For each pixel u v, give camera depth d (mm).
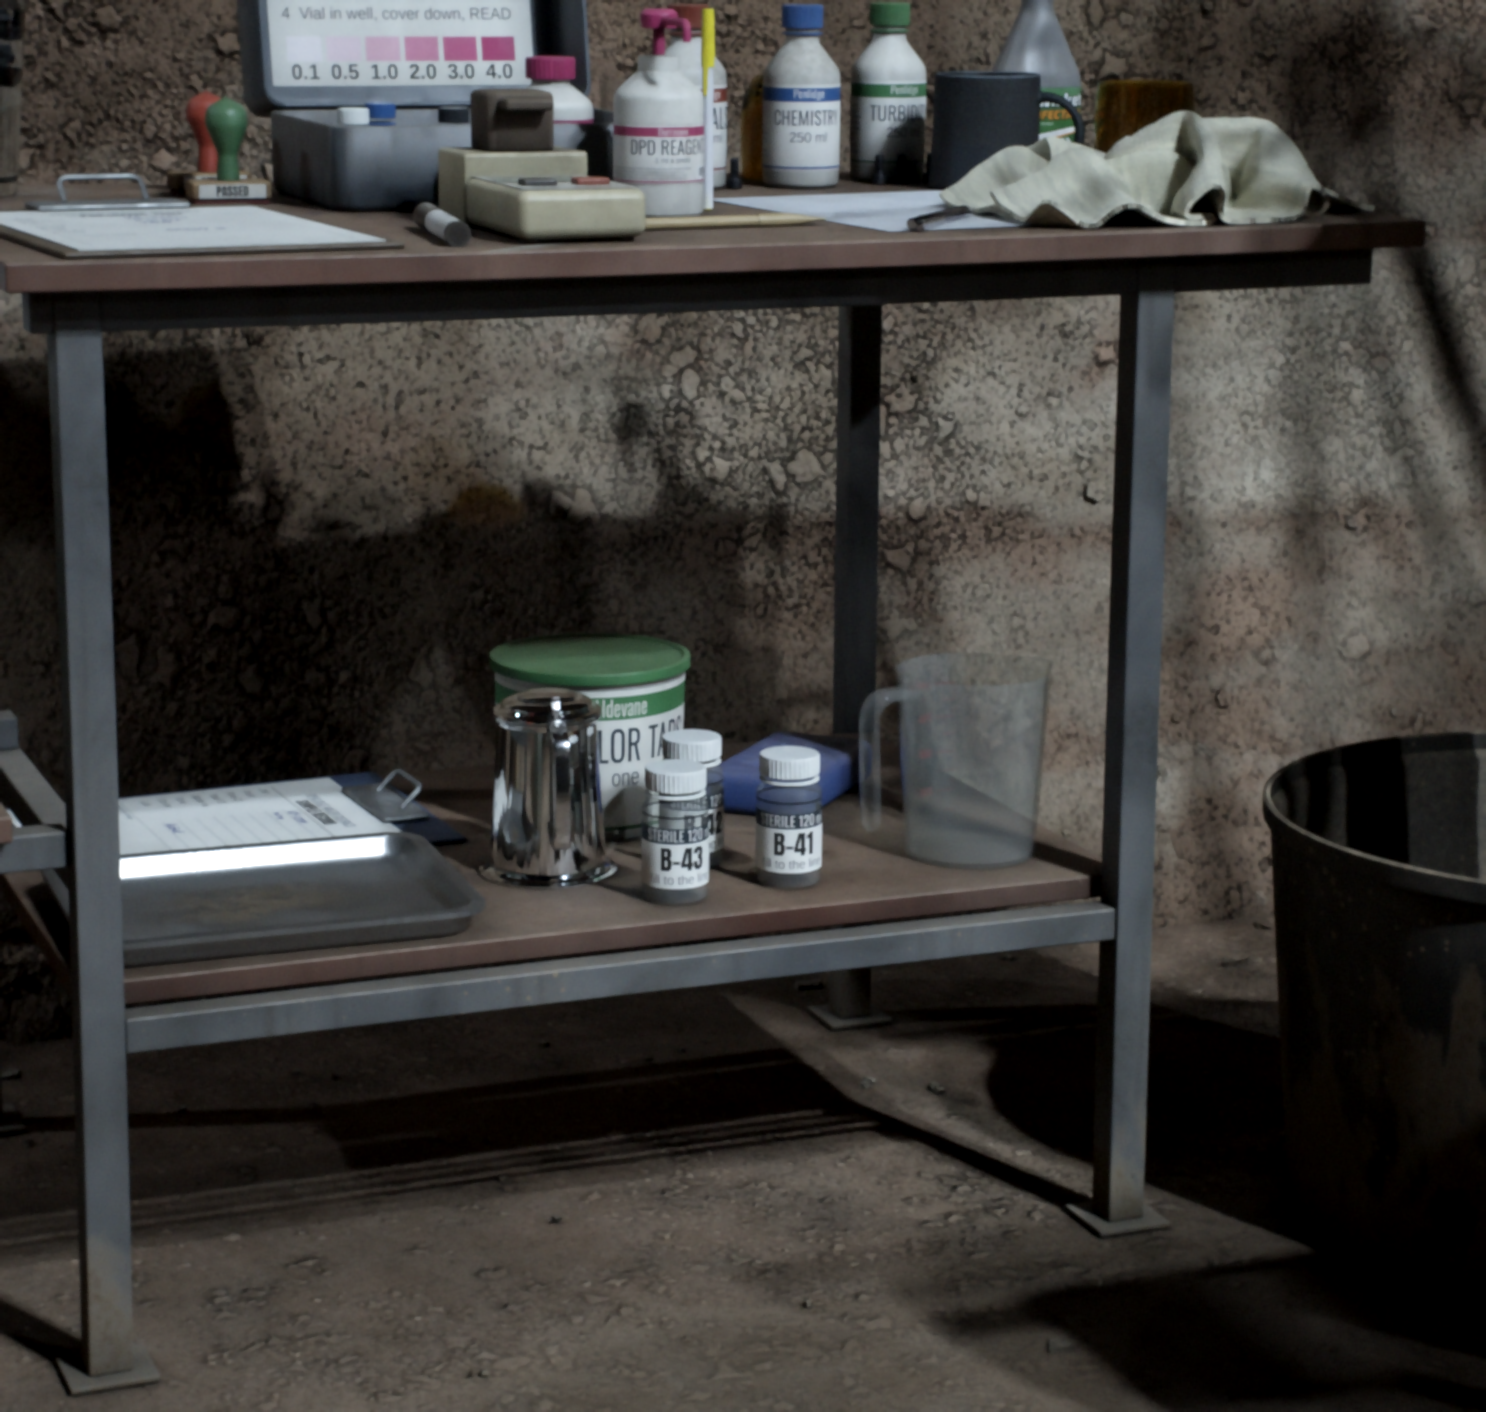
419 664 3285
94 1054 2292
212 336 3330
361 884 2535
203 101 2627
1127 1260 2561
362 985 2371
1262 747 3517
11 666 3185
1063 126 2892
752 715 3368
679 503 3423
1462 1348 2415
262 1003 2332
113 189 2682
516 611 3330
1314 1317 2462
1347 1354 2401
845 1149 2783
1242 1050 3035
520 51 2821
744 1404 2310
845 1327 2434
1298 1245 2595
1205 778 3473
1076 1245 2589
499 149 2398
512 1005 2400
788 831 2530
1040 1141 2805
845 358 2970
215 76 3367
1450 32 3819
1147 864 2566
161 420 3284
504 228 2310
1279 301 3704
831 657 3433
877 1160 2760
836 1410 2301
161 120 3359
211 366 3318
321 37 2761
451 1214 2639
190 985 2339
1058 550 3535
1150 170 2504
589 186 2312
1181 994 3189
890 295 2395
